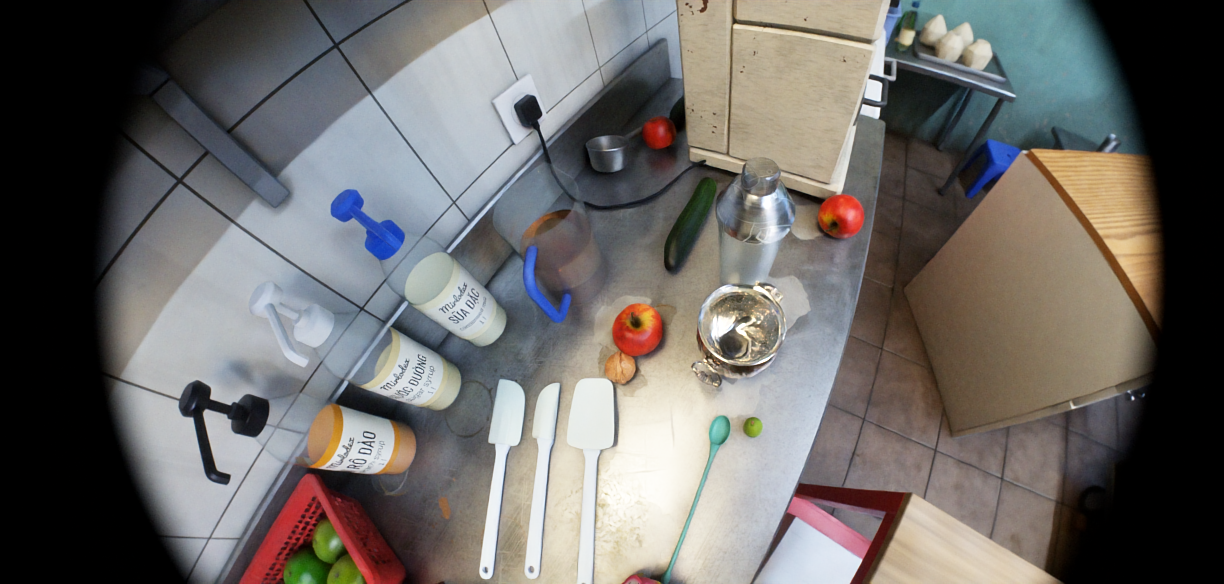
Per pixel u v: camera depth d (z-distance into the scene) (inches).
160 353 7.30
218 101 7.21
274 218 10.27
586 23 20.85
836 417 41.04
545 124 21.80
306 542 12.76
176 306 7.65
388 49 11.70
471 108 16.61
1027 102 44.28
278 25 7.85
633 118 29.30
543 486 14.22
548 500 14.15
